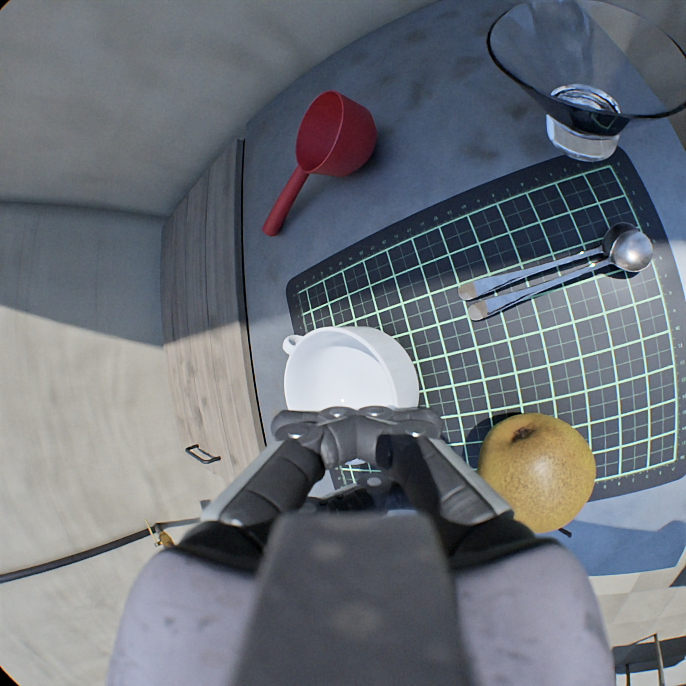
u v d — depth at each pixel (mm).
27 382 300
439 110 182
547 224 149
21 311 296
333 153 187
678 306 95
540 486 102
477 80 156
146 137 315
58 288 377
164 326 557
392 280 224
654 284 106
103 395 460
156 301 604
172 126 317
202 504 624
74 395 397
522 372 169
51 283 361
